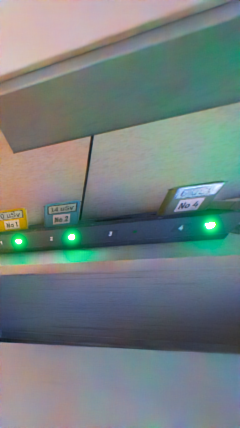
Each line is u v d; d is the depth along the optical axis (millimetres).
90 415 102
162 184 306
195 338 702
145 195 323
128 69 134
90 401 109
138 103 188
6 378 131
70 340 912
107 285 536
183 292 507
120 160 288
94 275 510
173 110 218
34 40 115
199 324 621
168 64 134
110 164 295
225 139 250
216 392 104
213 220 193
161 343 778
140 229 214
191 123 243
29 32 112
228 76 161
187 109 221
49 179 328
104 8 102
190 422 93
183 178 294
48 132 232
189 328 652
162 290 515
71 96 158
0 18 110
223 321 585
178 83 161
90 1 101
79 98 163
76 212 241
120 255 202
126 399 107
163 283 492
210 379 112
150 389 111
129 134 262
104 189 326
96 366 130
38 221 401
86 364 133
